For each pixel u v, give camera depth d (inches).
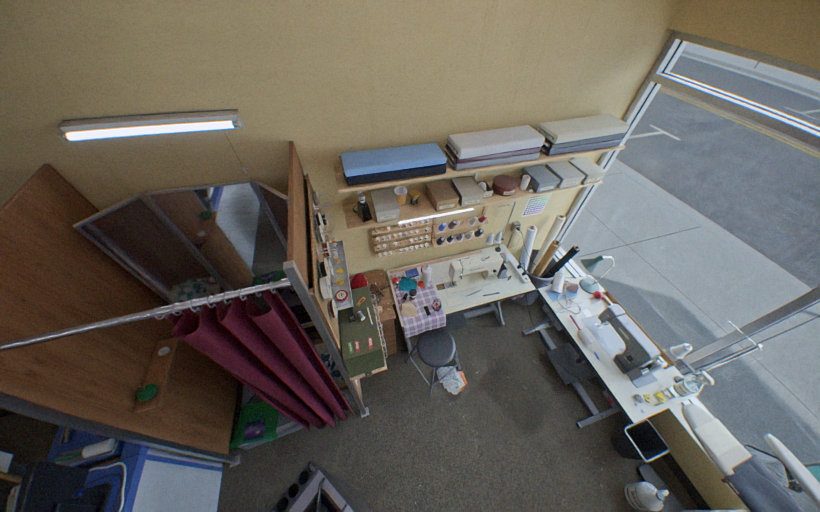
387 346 96.44
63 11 36.29
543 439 89.80
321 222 55.77
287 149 57.27
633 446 81.19
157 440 56.86
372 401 94.53
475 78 59.09
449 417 92.41
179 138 50.35
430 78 56.18
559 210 104.80
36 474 42.37
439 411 93.42
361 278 87.34
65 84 41.22
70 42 38.47
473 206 73.02
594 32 60.50
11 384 35.91
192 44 42.42
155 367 58.26
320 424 79.80
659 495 73.67
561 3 54.37
